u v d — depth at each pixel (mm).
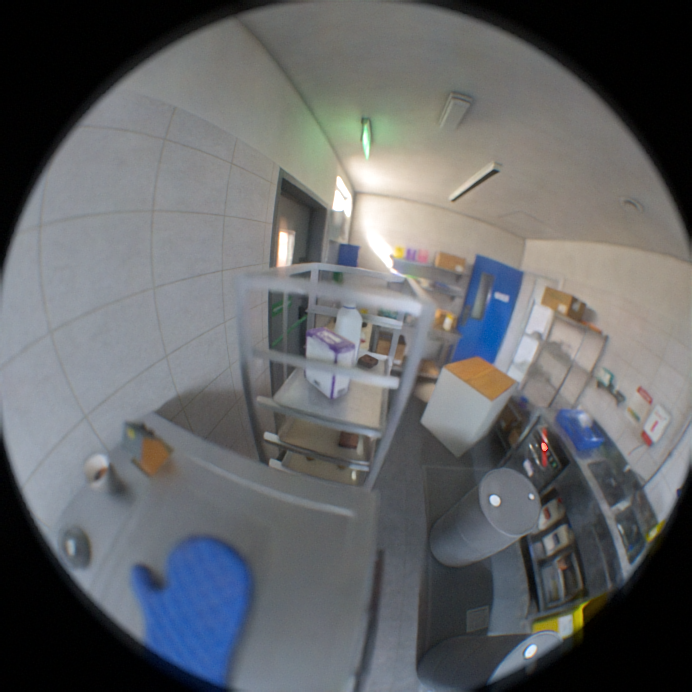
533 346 3062
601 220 663
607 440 810
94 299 217
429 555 1036
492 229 2428
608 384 921
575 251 1366
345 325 720
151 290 378
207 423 705
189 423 598
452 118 550
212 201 480
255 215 733
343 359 596
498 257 2593
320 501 317
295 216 1383
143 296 357
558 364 1692
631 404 643
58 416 131
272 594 156
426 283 2799
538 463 1148
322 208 1612
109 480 170
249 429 1081
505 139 578
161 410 466
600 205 530
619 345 854
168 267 414
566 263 1551
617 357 871
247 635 80
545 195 928
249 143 491
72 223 103
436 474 1732
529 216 1487
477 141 722
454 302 3037
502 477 936
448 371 1989
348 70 364
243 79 246
